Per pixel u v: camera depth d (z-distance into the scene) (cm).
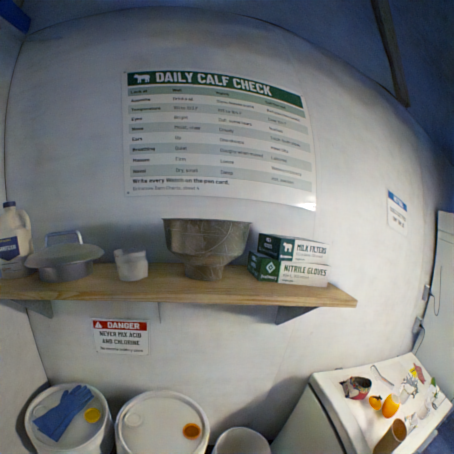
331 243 59.8
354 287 64.1
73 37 34.0
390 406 34.6
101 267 69.1
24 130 56.9
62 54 39.7
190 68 41.3
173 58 40.1
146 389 100.0
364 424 40.8
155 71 43.7
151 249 72.0
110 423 82.2
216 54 35.9
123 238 71.6
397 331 65.6
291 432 79.6
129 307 82.4
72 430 73.3
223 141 52.9
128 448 67.0
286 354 82.1
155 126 53.7
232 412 101.1
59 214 70.3
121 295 47.6
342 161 44.4
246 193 59.0
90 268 61.1
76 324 89.1
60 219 71.1
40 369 100.7
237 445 102.5
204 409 101.9
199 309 79.0
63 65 43.0
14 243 58.3
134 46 38.0
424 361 42.6
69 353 96.8
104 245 73.4
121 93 49.4
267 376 88.4
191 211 64.8
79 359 97.5
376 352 74.1
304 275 48.3
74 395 86.5
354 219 53.0
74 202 68.0
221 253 44.2
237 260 69.3
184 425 75.0
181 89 46.3
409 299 55.5
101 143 58.3
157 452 65.0
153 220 67.7
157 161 58.9
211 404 99.8
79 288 50.3
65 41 35.1
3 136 57.2
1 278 65.0
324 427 56.4
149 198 64.8
